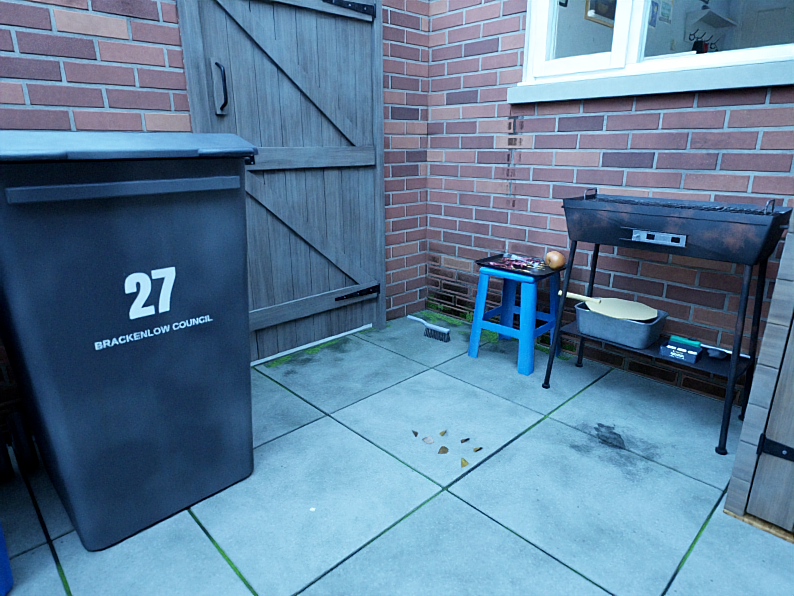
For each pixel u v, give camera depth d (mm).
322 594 1156
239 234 1323
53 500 1466
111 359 1170
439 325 2860
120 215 1106
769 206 1679
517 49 2320
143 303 1190
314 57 2167
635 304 2021
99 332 1137
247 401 1479
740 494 1359
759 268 1698
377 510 1419
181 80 1859
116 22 1680
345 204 2455
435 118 2753
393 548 1286
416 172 2820
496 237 2628
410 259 2939
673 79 1848
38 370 1079
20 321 1037
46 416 1125
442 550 1279
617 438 1760
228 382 1414
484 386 2139
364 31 2319
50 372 1087
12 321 1078
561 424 1849
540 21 2228
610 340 1942
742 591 1158
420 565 1234
